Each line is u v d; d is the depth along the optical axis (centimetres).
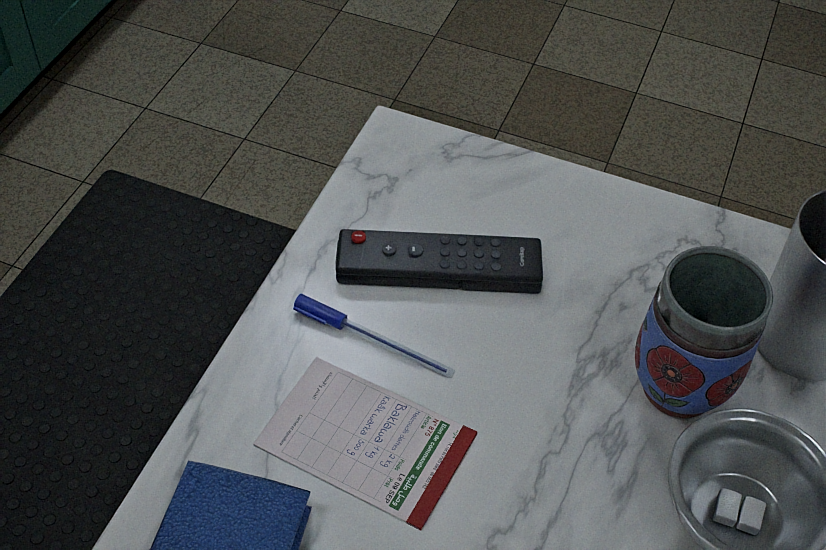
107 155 226.0
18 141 228.0
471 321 85.7
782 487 75.7
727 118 239.0
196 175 222.9
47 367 190.0
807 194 224.6
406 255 87.1
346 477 76.1
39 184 220.1
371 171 96.1
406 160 97.1
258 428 78.8
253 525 70.6
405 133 99.3
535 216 93.1
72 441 180.6
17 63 218.4
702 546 70.8
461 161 97.2
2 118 232.1
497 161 97.3
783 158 231.3
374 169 96.2
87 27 251.7
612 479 77.0
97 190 217.9
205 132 231.2
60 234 210.1
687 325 70.7
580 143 232.3
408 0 263.1
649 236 92.0
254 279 204.2
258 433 78.6
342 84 242.4
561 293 87.8
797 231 75.6
